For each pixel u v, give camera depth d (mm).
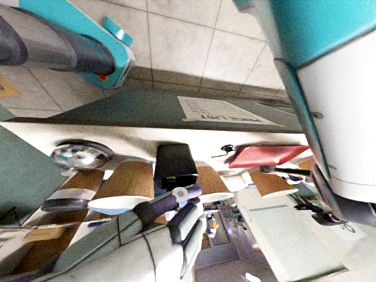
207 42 682
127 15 561
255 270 3474
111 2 525
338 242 1369
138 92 531
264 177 331
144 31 613
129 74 767
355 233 1390
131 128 175
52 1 400
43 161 1118
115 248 57
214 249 4849
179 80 837
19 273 887
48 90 784
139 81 809
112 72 587
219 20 614
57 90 791
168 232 69
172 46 677
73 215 1267
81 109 242
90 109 249
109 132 176
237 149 267
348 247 1335
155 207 84
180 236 71
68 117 199
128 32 608
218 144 240
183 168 160
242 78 882
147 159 251
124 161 229
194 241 83
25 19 235
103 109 259
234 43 702
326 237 1366
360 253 1297
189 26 618
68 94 821
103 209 308
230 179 328
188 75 817
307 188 2098
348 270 1131
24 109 868
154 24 596
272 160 339
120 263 51
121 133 180
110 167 261
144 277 51
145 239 62
